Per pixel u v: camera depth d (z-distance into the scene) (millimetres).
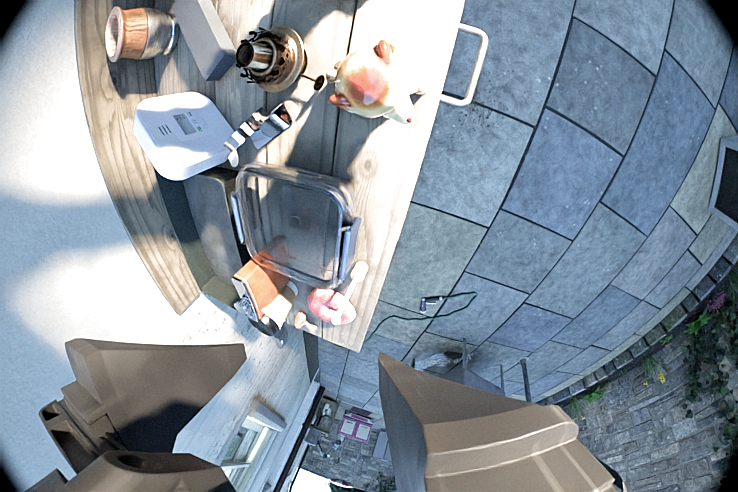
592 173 710
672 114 327
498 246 1124
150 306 383
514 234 1051
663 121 377
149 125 151
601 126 577
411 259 1361
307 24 154
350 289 290
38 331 110
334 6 138
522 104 687
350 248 224
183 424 56
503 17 491
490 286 1298
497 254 1154
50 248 137
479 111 776
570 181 783
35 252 110
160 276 385
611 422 1141
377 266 324
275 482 2257
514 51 566
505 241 1093
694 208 440
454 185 1015
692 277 595
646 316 938
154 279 369
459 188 1016
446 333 1697
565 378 1675
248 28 162
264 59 135
